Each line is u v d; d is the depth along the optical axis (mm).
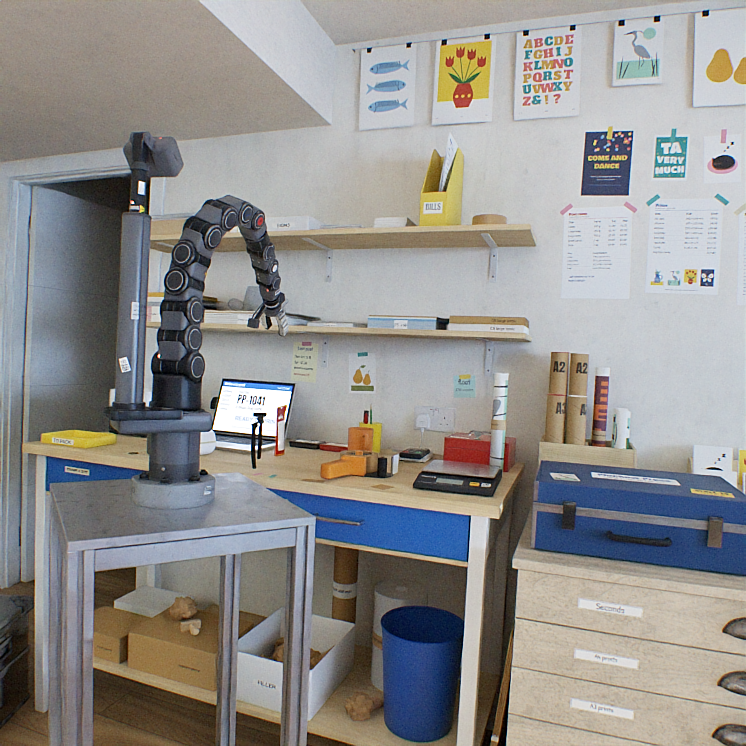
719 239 1780
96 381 3280
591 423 1912
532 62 1951
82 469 1814
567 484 1337
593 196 1905
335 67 2209
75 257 3100
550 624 1280
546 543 1349
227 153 2370
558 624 1280
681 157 1814
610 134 1884
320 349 2236
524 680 1298
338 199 2207
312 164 2243
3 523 2830
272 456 1862
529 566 1283
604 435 1811
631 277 1868
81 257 3136
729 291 1773
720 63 1760
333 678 1770
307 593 1135
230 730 1488
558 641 1273
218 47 1663
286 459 1822
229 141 2367
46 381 2975
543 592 1284
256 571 2336
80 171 2634
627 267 1871
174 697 2034
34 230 2871
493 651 1933
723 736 1147
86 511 1084
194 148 2424
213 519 1081
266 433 2110
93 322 3238
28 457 2898
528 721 1295
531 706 1293
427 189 1914
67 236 3044
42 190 2887
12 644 1859
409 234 1881
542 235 1960
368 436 1853
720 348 1783
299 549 1122
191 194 2430
